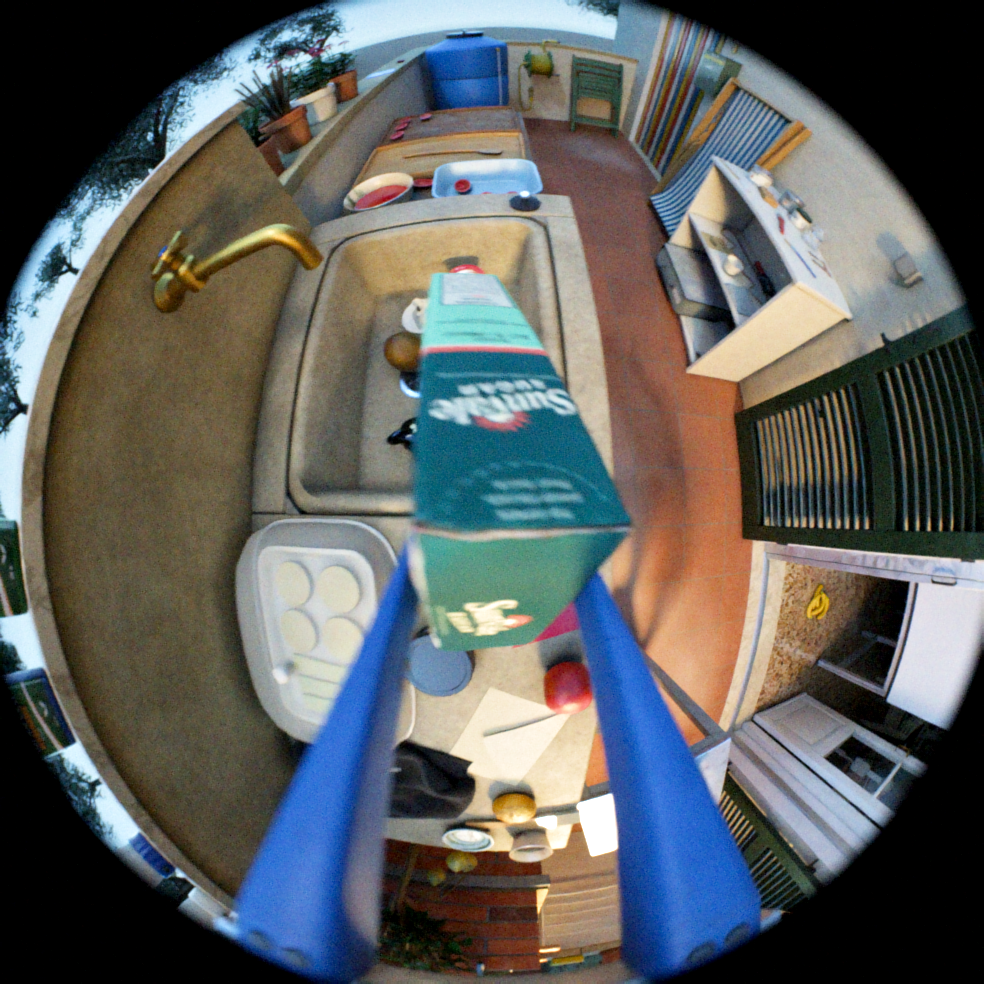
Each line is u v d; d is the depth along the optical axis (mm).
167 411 227
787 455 868
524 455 57
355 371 531
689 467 1202
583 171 1316
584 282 387
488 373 76
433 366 77
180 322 214
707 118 422
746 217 690
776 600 1135
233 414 349
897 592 990
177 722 173
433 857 519
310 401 408
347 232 416
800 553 898
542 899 368
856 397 469
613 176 1305
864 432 455
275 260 359
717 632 1153
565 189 1309
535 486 53
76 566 98
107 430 142
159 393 210
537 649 366
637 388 1230
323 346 423
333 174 478
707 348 1143
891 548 337
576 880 709
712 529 1182
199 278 177
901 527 305
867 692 944
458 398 68
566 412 67
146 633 176
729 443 1194
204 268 169
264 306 370
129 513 178
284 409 400
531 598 69
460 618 75
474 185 536
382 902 286
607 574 366
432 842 351
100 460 136
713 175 551
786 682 1089
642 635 1177
